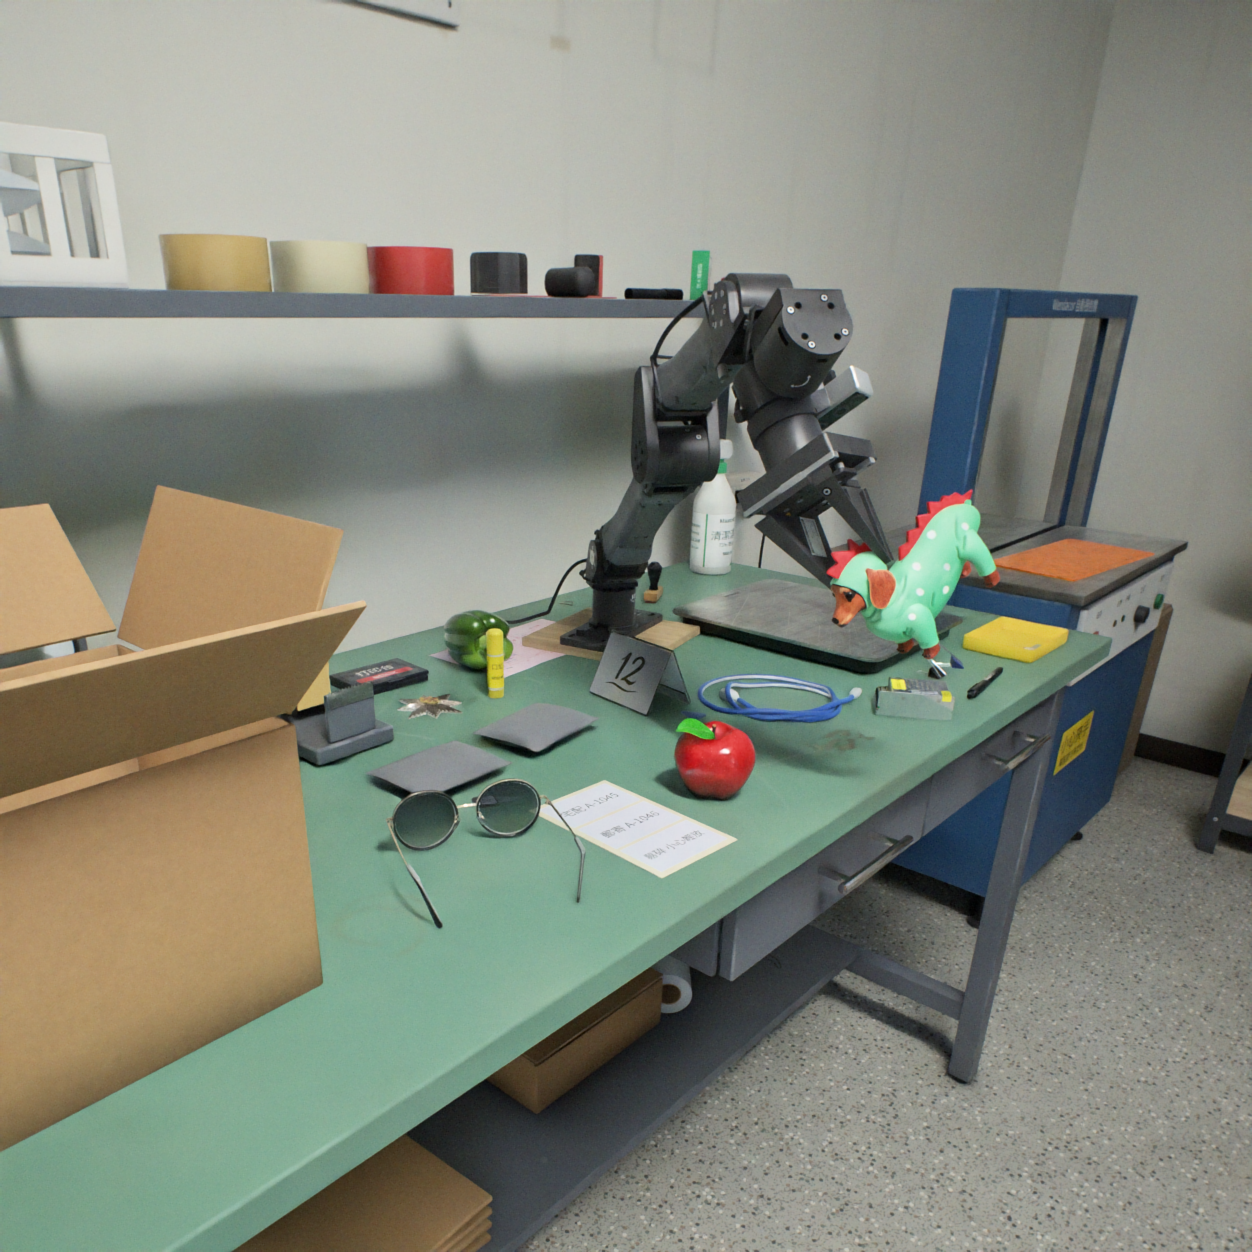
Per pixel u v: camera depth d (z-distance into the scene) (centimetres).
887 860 109.6
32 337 107.0
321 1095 62.2
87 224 85.6
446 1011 69.8
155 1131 59.4
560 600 167.1
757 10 172.6
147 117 108.8
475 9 133.6
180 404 120.6
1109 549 230.0
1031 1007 207.7
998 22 231.1
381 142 129.5
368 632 151.2
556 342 161.5
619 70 154.5
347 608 54.0
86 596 77.7
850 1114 179.4
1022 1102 182.8
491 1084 157.9
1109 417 248.0
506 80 140.3
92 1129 59.4
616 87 155.0
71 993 58.0
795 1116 178.8
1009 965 220.9
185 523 73.5
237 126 115.9
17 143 75.9
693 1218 158.5
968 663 140.0
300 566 64.5
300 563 64.6
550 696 126.1
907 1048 195.6
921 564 88.4
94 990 59.0
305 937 69.7
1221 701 305.2
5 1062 56.3
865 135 206.3
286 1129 59.6
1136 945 228.6
